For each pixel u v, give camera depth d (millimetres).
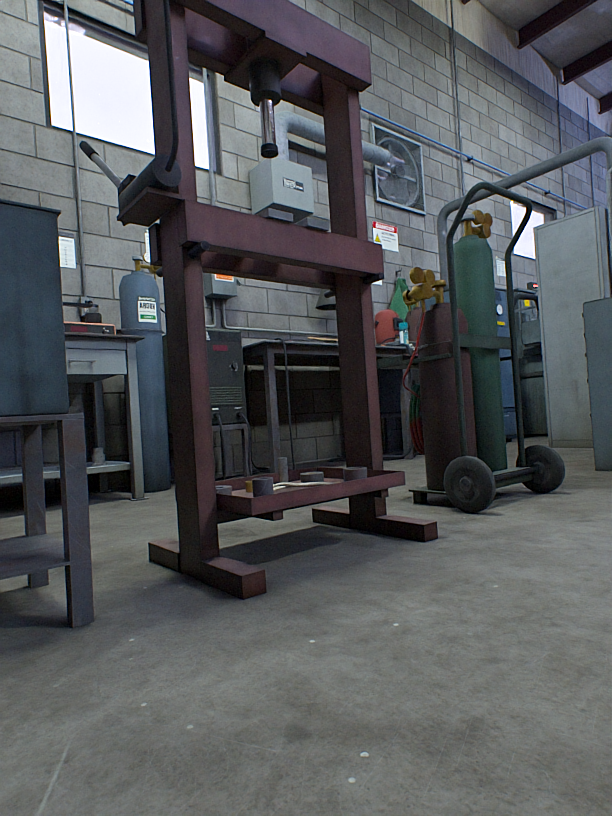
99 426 3206
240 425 3252
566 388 4147
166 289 1346
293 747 602
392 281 5158
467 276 2149
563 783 522
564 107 7736
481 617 935
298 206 4063
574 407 4106
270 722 654
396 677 744
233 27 1385
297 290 4397
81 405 3263
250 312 4093
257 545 1577
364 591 1108
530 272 6871
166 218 1329
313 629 928
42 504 1319
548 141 7373
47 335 1029
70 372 2569
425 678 736
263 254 1364
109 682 787
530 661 767
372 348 1667
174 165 1203
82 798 545
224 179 4010
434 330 2010
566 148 7721
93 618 1039
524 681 713
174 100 1154
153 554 1465
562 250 4133
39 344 1019
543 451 2144
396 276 5196
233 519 1350
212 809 516
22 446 1314
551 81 7559
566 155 4175
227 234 1295
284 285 4315
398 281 5130
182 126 1289
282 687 737
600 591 1027
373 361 1666
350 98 1666
